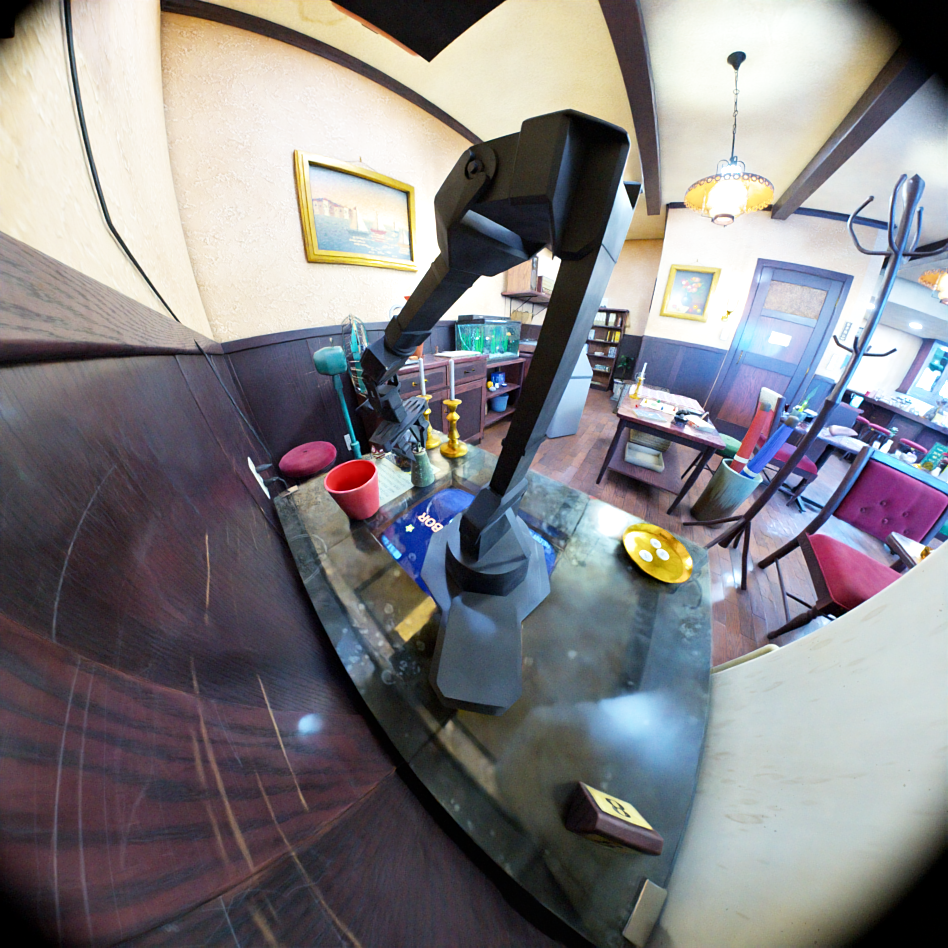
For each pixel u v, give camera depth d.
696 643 0.202
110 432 0.074
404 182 0.960
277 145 0.512
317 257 0.869
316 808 0.053
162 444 0.130
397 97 0.639
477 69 0.509
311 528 0.418
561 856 0.072
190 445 0.186
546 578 0.307
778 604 0.565
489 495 0.221
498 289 1.951
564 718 0.171
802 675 0.074
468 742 0.162
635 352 3.159
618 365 3.446
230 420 0.474
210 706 0.055
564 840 0.082
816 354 1.022
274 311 0.870
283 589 0.256
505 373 2.412
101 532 0.052
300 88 0.403
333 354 0.703
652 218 1.734
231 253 0.637
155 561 0.077
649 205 1.394
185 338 0.245
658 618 0.243
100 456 0.063
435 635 0.260
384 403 0.381
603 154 0.056
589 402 3.022
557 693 0.193
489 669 0.184
